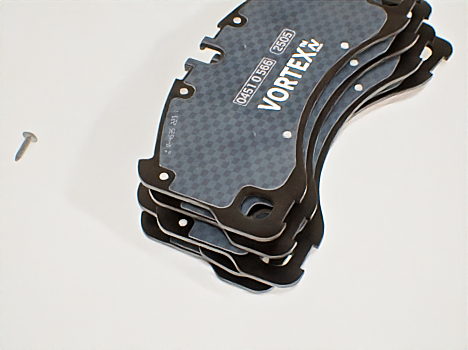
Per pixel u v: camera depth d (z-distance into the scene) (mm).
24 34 757
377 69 692
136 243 644
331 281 627
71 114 710
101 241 645
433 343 601
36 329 607
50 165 682
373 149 690
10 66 737
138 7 774
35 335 605
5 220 655
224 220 590
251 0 702
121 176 677
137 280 628
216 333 605
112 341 602
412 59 698
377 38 680
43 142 694
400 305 617
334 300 619
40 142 694
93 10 773
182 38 754
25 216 657
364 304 617
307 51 672
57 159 685
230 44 676
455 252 640
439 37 726
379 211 659
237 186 605
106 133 699
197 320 611
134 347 600
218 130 631
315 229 613
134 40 753
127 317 612
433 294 621
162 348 600
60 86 726
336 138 696
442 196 666
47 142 694
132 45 750
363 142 694
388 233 649
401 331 606
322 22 689
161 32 758
